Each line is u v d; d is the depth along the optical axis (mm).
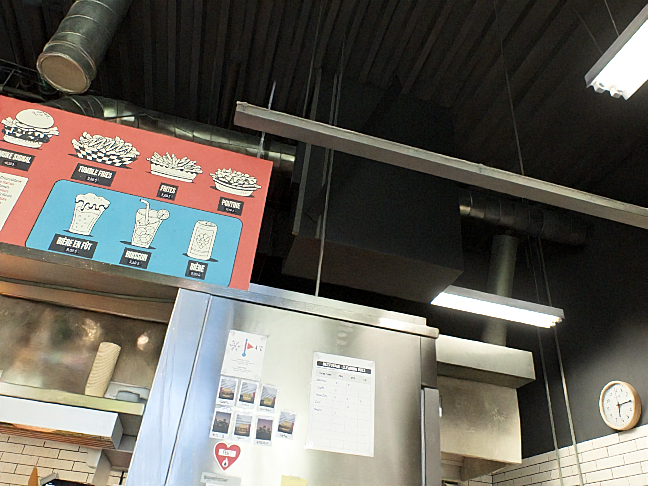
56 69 2467
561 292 4088
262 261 4010
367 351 1697
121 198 1767
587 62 3089
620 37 1748
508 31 2964
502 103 3404
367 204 2786
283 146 3465
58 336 3091
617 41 1759
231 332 1608
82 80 2515
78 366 3049
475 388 3642
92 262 1603
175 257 1704
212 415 1466
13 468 3602
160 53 3310
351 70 3289
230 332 1607
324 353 1653
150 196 1801
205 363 1538
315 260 2762
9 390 1361
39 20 2914
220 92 3501
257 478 1411
